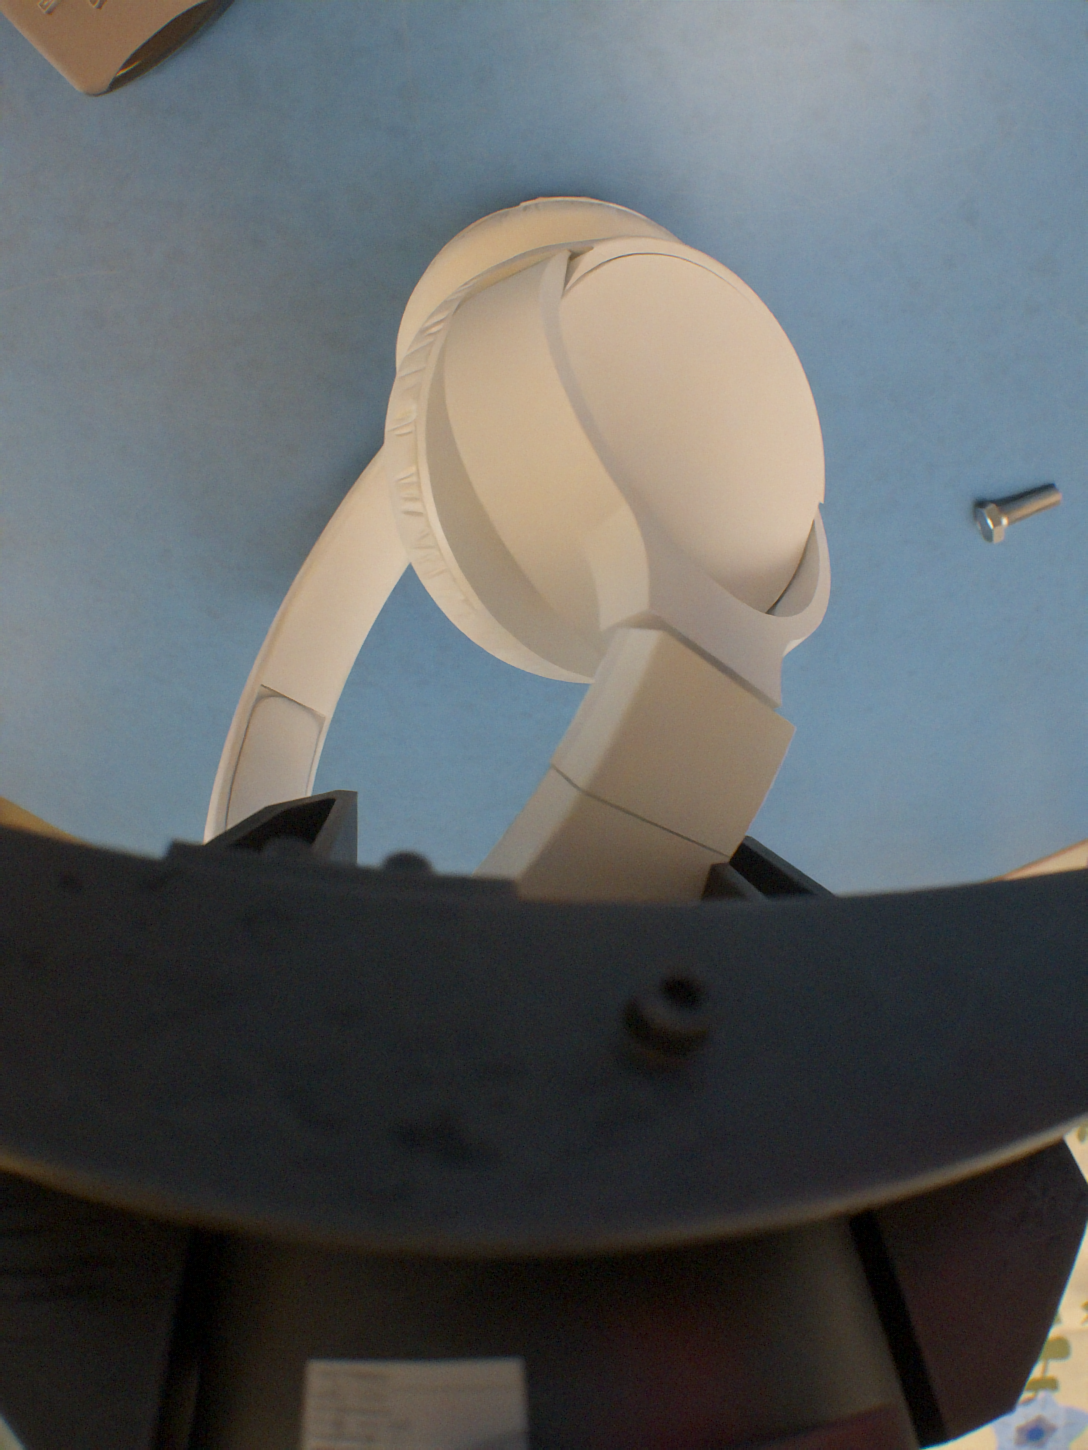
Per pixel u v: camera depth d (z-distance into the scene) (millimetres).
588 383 99
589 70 133
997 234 148
